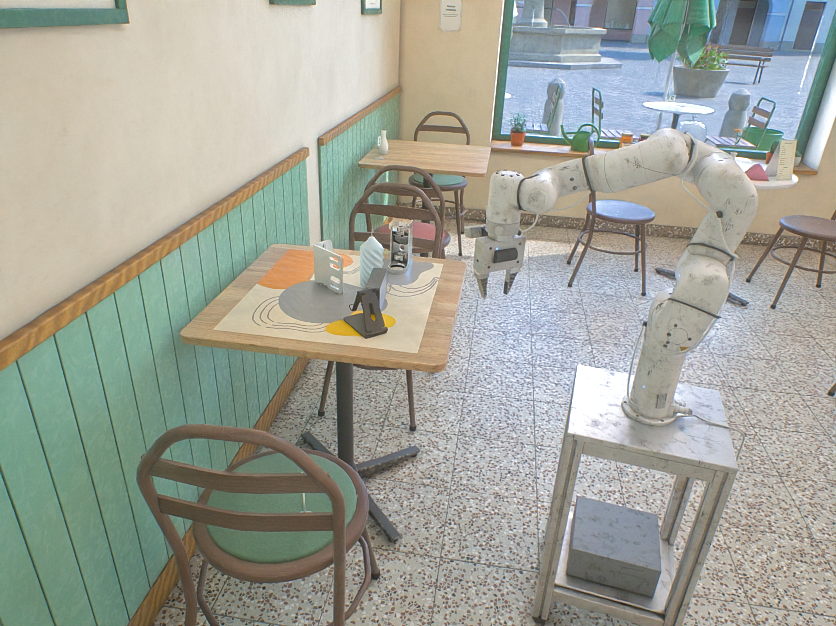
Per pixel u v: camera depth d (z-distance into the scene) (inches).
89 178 47.63
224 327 61.28
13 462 42.15
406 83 173.12
